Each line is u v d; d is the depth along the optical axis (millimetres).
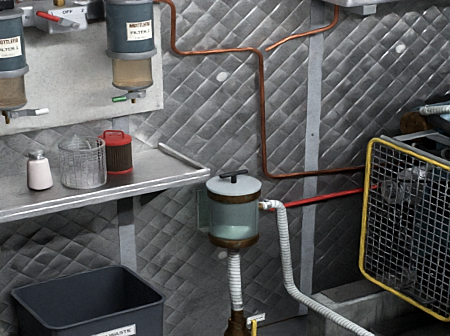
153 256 2943
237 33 2764
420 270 2875
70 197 2442
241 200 2789
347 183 3197
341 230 3270
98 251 2841
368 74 3052
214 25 2718
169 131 2790
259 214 3073
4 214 2374
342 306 3061
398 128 3205
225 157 2920
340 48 2959
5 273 2723
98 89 2608
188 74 2743
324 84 2986
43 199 2466
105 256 2860
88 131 2666
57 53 2511
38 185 2509
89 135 2673
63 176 2538
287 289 3081
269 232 3123
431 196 2753
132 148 2754
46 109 2369
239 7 2733
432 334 3208
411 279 2919
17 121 2535
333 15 2897
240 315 2966
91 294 2862
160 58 2659
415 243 3010
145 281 2774
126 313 2632
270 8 2783
